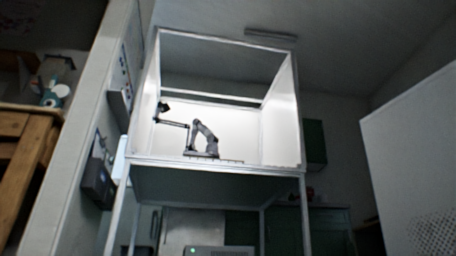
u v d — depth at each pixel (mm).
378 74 4154
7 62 2004
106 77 1606
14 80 2074
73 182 1306
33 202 1723
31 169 1280
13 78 2080
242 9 3190
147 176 1992
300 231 2847
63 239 1278
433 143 1201
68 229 1322
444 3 3111
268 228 2761
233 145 3015
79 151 1376
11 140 1349
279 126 2606
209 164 1804
